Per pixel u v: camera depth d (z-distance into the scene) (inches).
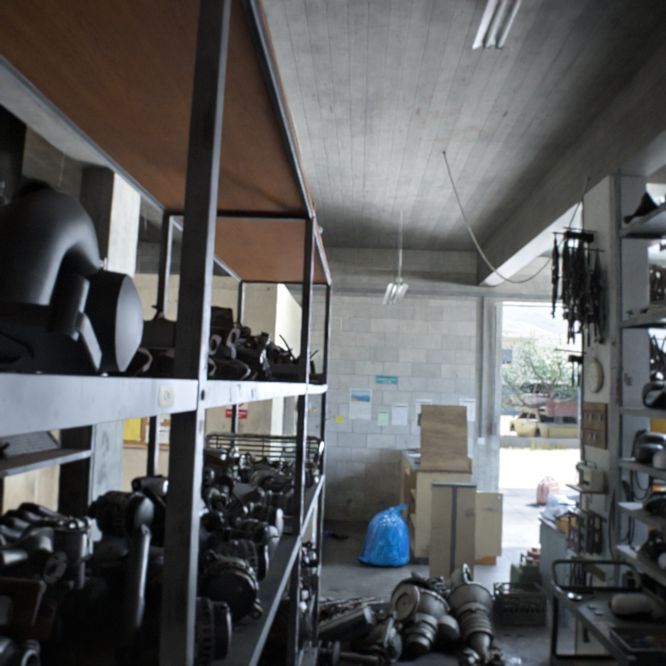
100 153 70.85
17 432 13.65
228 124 62.13
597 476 148.08
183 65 50.40
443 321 333.52
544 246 235.31
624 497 147.88
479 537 244.51
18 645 40.43
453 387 330.18
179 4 41.88
